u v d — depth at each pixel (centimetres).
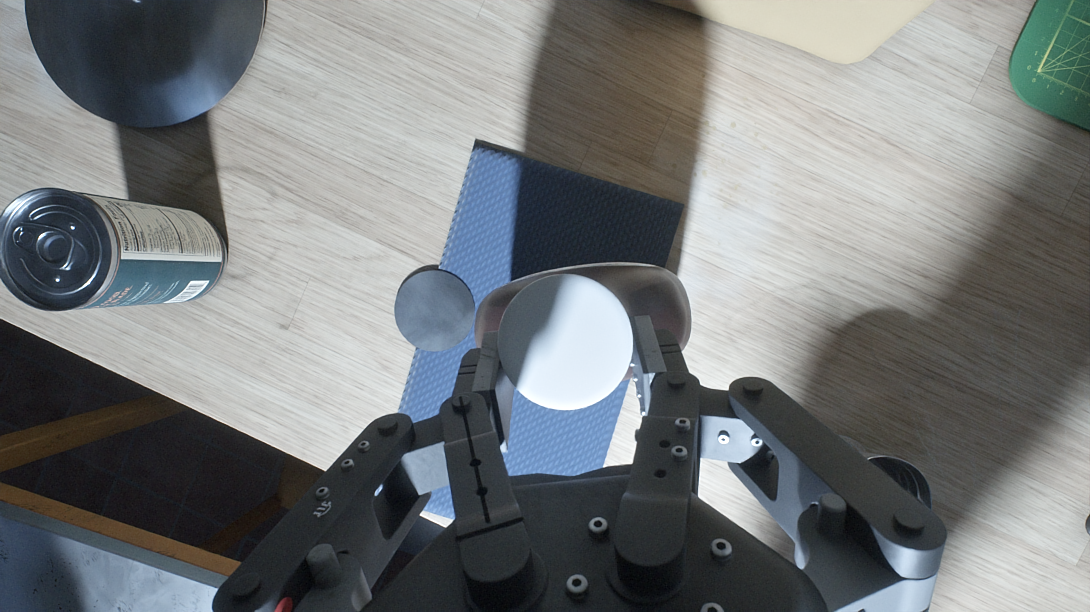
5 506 47.5
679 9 39.9
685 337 28.7
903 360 40.5
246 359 42.3
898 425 40.8
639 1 40.0
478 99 40.7
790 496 13.2
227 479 136.7
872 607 10.5
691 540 11.0
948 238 40.0
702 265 40.7
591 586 10.3
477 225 41.0
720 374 41.1
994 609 41.2
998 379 40.4
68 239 32.1
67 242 32.1
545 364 17.2
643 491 11.4
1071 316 40.0
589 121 40.5
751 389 14.6
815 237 40.3
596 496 12.2
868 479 11.8
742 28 38.9
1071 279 39.8
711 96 40.1
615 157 40.6
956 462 40.8
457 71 40.7
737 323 40.8
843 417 40.9
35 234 32.2
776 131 40.1
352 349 42.0
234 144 41.5
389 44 40.8
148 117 40.9
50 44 40.5
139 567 46.2
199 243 38.9
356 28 40.8
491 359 17.6
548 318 17.2
